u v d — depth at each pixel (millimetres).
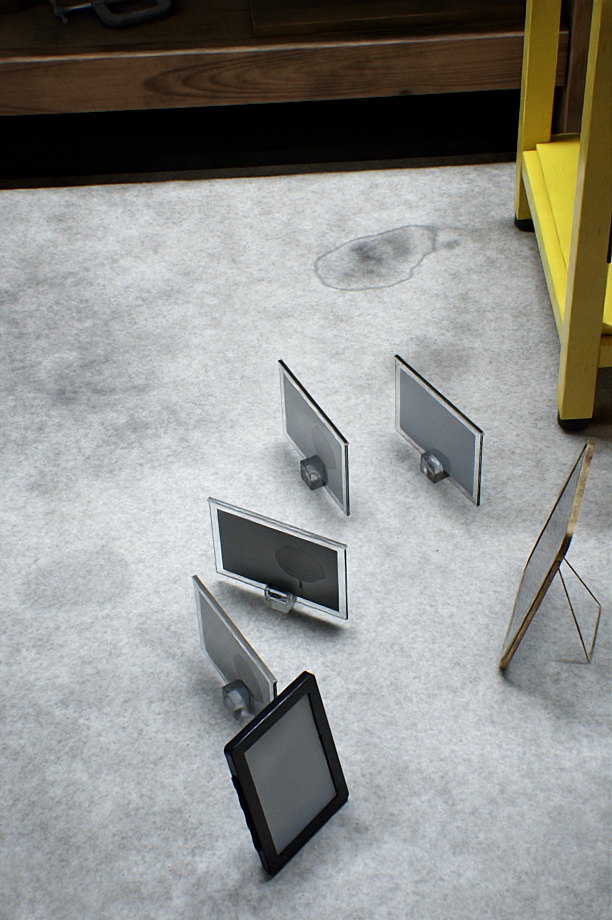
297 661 1919
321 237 2498
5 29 2518
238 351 2316
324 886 1710
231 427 2206
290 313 2372
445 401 2029
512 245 2468
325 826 1760
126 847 1751
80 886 1720
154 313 2381
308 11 2496
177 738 1848
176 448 2180
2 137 2694
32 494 2128
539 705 1864
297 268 2446
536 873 1713
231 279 2432
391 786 1793
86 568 2033
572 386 2126
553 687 1882
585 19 2443
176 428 2208
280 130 2691
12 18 2540
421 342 2318
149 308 2390
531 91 2331
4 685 1909
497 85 2518
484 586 1992
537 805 1771
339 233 2503
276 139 2669
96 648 1943
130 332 2352
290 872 1723
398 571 2014
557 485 2110
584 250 1981
